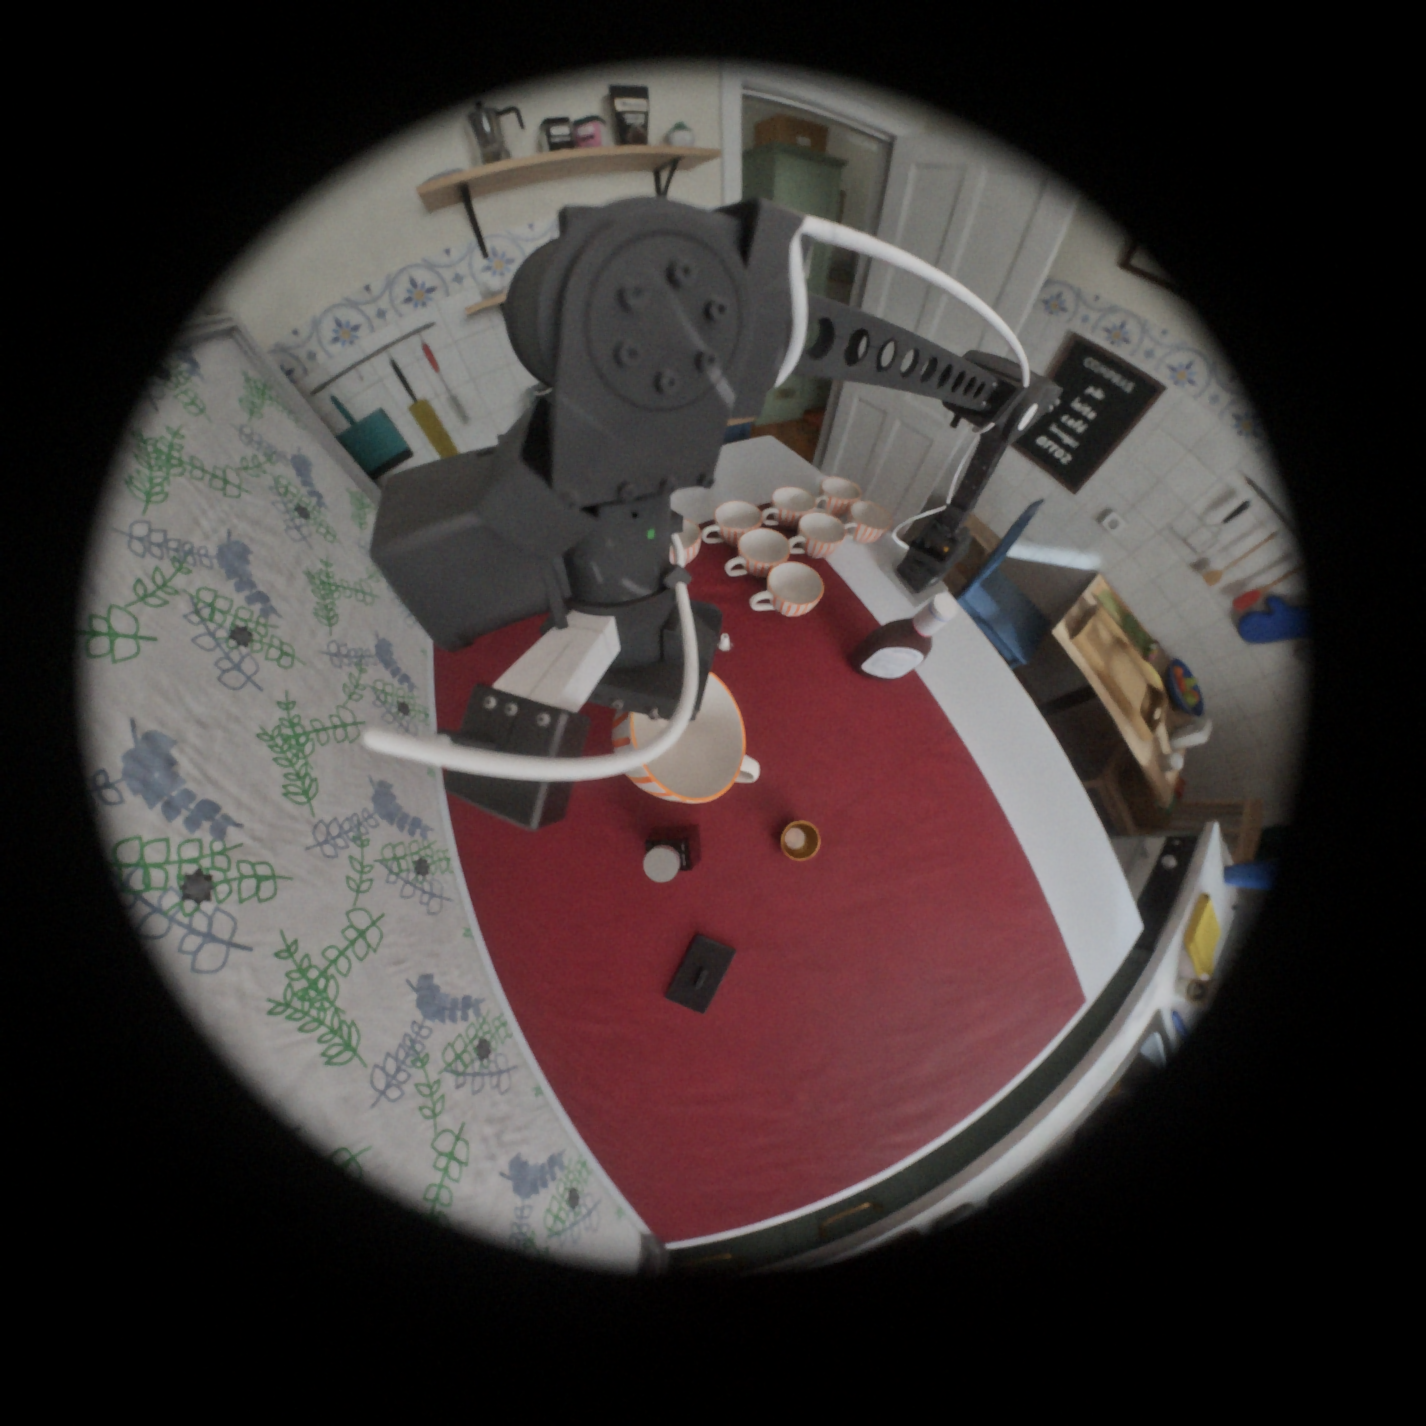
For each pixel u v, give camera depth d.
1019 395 0.141
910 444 1.306
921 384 0.125
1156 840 0.406
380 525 0.064
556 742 0.091
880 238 0.664
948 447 1.123
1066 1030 0.211
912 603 0.636
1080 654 0.669
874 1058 0.280
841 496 0.769
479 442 0.985
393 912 0.293
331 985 0.156
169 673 0.115
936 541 0.508
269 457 0.262
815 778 0.502
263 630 0.251
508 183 0.288
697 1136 0.235
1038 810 0.423
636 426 0.071
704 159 0.329
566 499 0.075
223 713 0.173
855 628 0.621
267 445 0.254
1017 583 1.246
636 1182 0.182
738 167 0.402
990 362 0.160
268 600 0.265
